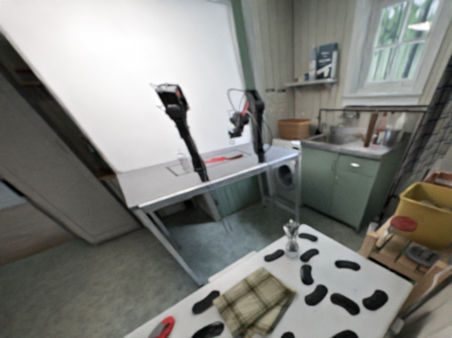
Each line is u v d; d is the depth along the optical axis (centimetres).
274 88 201.2
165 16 112.4
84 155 194.9
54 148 154.8
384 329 43.5
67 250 209.1
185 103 103.2
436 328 39.2
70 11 91.3
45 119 150.6
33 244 222.5
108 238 218.2
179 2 113.3
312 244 68.4
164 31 115.2
